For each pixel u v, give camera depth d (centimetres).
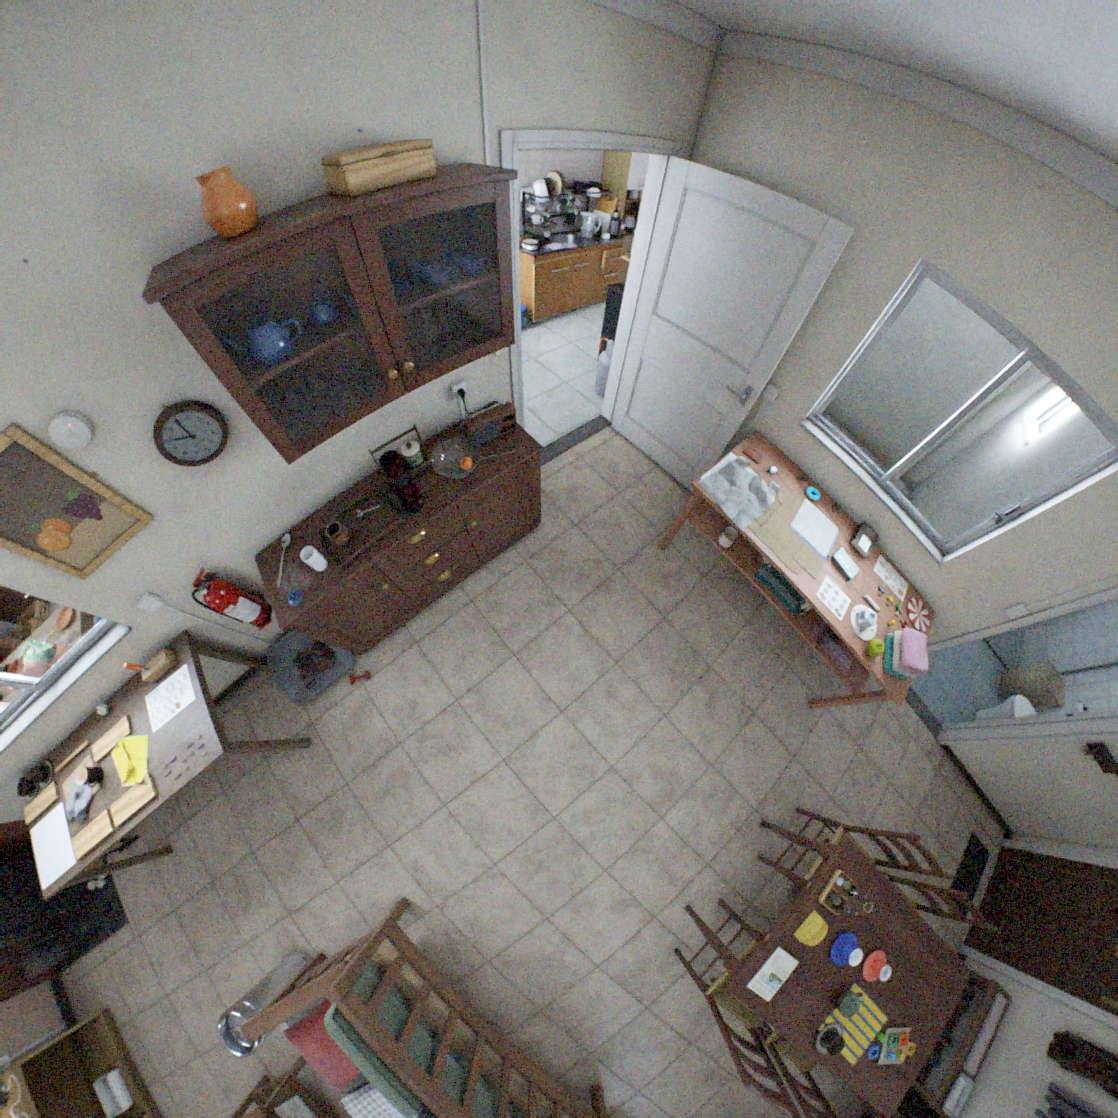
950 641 156.9
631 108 85.2
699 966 131.2
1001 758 146.7
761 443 199.9
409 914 136.2
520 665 206.8
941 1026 60.7
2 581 46.8
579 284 347.8
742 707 203.9
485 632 213.5
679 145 108.5
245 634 158.4
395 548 147.0
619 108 83.5
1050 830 120.5
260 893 124.9
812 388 159.3
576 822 169.8
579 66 64.6
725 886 154.4
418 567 171.7
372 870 144.7
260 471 111.4
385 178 57.0
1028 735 125.2
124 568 83.3
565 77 66.4
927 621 155.5
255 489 114.4
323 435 98.8
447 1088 62.1
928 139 54.6
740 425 200.7
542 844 162.9
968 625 143.4
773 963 84.8
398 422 148.6
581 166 262.6
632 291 191.5
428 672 199.6
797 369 159.5
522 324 350.4
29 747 69.7
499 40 49.7
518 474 176.3
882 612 156.6
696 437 232.6
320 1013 74.0
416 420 155.5
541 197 245.7
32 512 48.3
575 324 368.0
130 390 57.7
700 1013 116.7
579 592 229.7
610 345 262.5
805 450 185.7
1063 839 112.0
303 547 137.6
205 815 137.8
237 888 122.8
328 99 43.3
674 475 274.0
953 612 149.4
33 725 69.3
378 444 149.2
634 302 195.5
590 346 348.8
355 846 149.4
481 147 75.6
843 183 84.8
